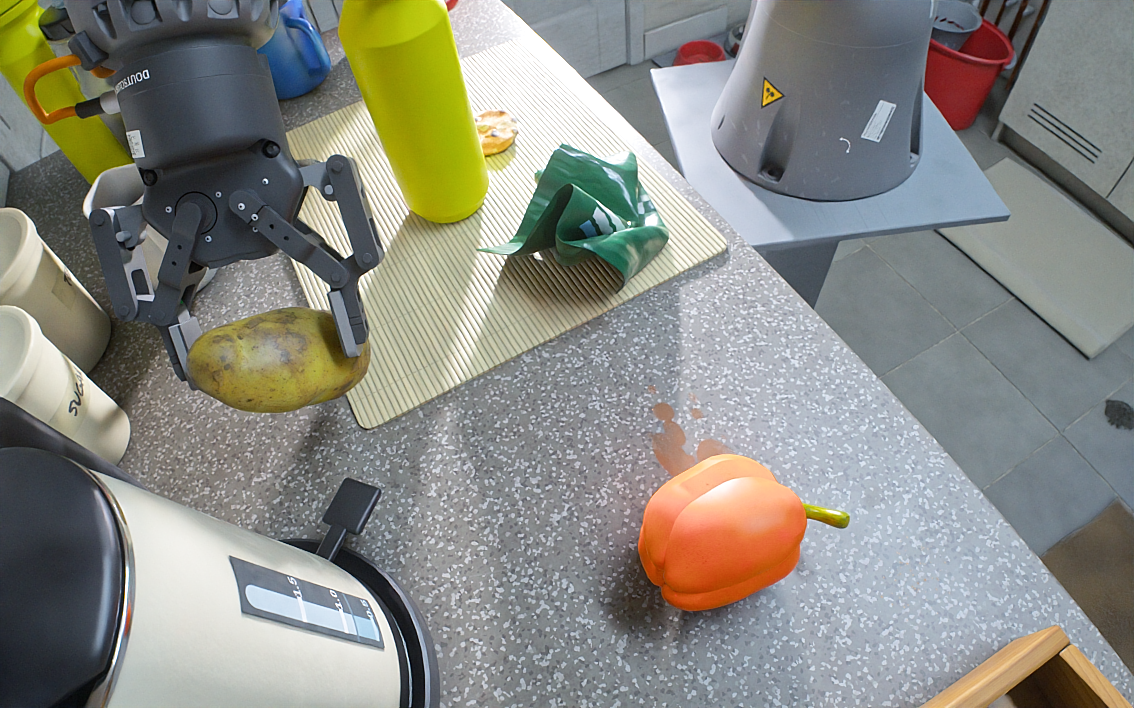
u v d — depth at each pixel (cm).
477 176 49.4
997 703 29.7
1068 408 134.1
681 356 43.5
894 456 38.3
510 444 41.1
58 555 15.9
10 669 14.2
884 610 33.6
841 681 32.0
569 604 35.5
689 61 204.3
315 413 43.8
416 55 38.9
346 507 35.4
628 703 32.5
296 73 62.7
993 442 131.9
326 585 28.3
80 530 16.4
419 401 43.2
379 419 42.7
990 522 35.5
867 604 33.9
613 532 37.4
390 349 45.8
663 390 42.2
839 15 51.8
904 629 33.0
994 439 132.3
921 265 158.9
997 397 137.4
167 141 26.7
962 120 181.4
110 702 15.0
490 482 39.8
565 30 194.8
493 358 44.5
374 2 36.4
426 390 43.6
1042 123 162.1
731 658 33.2
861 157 61.3
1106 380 136.7
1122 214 156.5
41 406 35.7
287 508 40.1
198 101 26.5
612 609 35.1
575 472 39.7
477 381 44.0
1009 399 136.9
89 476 17.8
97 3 23.7
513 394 43.1
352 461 41.5
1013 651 29.0
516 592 36.1
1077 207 164.8
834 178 62.9
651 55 215.9
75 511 16.7
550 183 49.4
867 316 152.1
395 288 48.9
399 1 36.9
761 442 39.6
